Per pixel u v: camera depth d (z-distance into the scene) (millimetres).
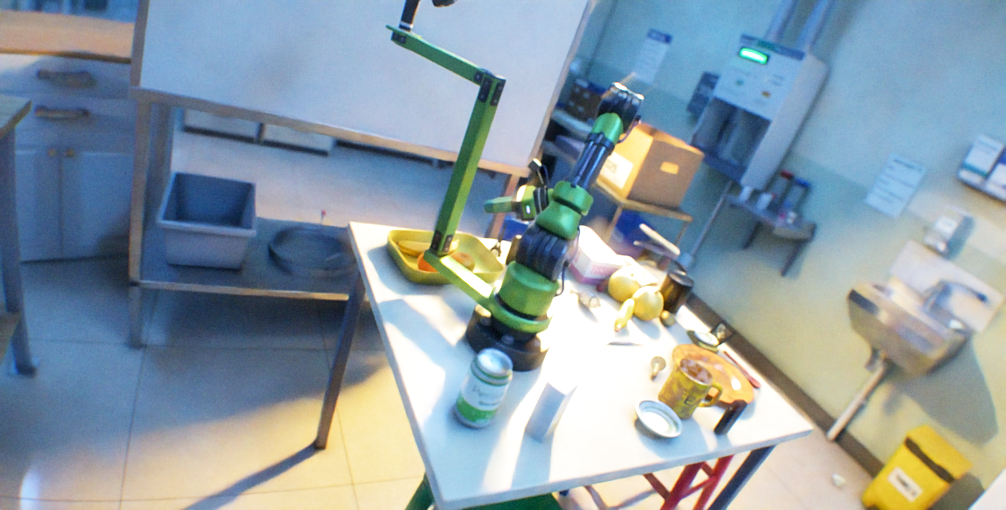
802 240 2888
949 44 2292
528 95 1678
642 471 863
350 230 1223
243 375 1641
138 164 1298
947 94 2299
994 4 2096
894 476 2097
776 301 3022
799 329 2880
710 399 1117
